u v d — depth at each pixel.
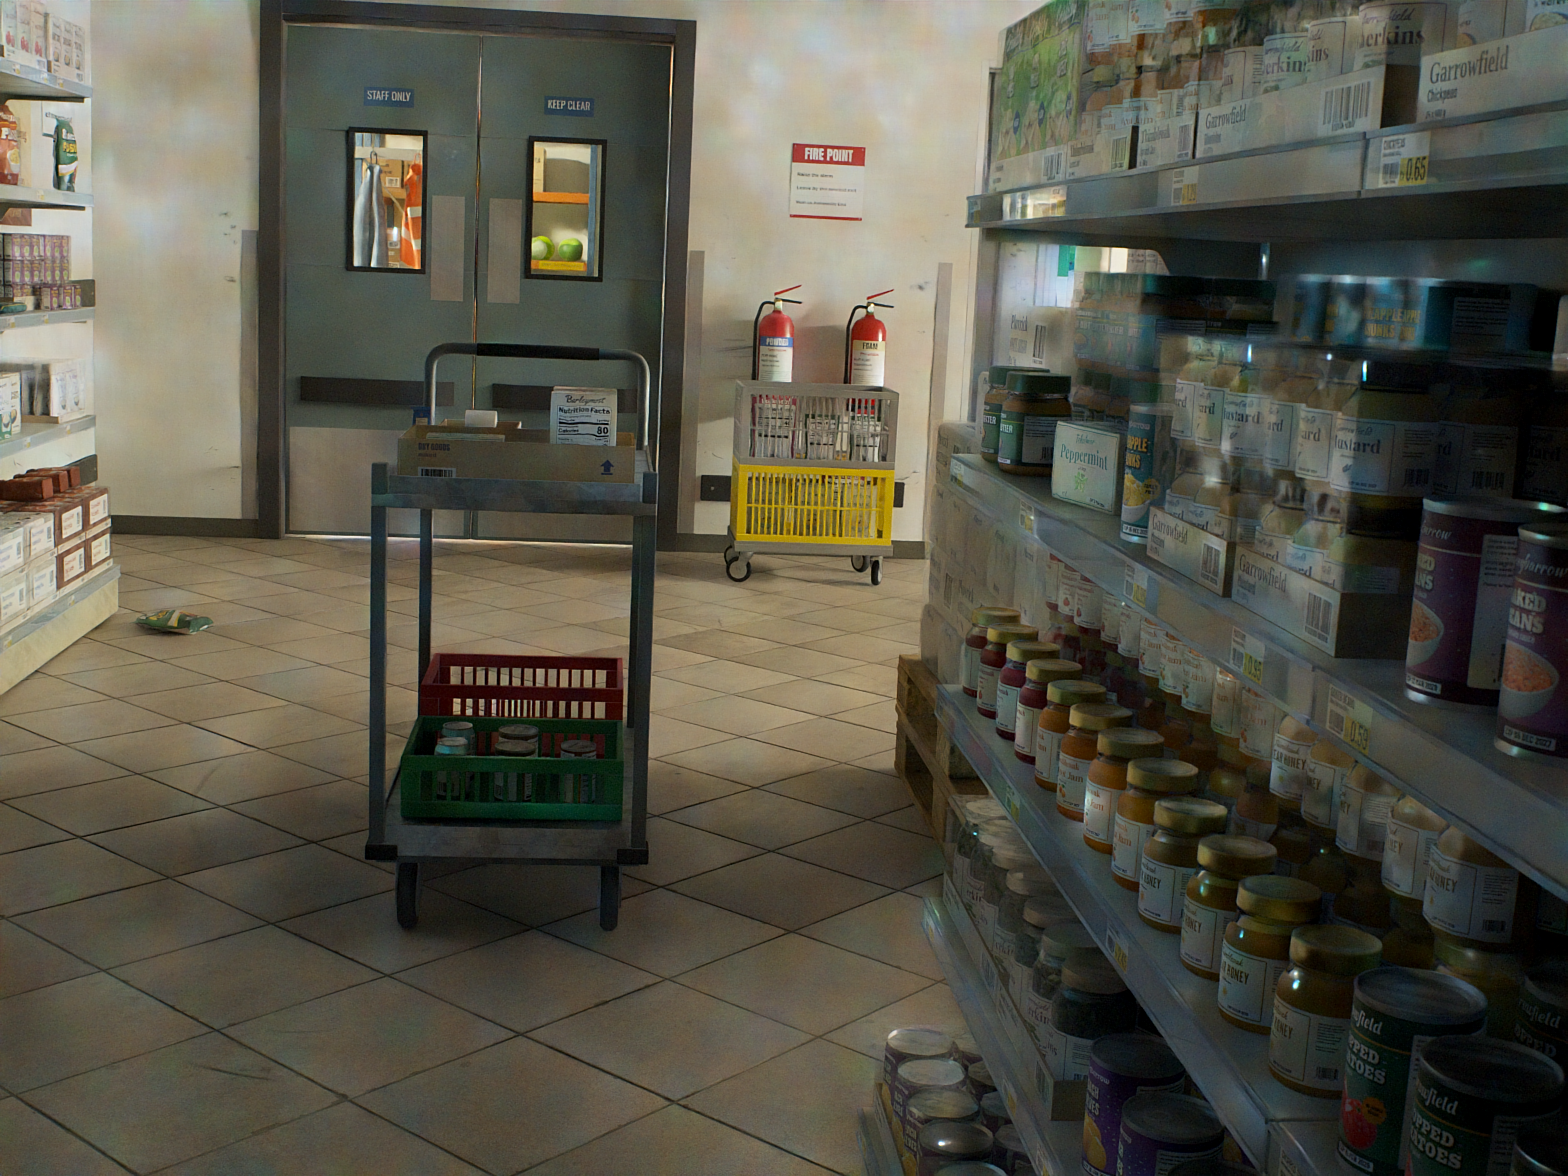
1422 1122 0.970
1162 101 1.513
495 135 7.434
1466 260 1.708
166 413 7.447
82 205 5.589
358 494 7.634
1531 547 0.881
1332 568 1.133
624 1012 2.995
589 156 13.013
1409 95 1.058
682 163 7.456
